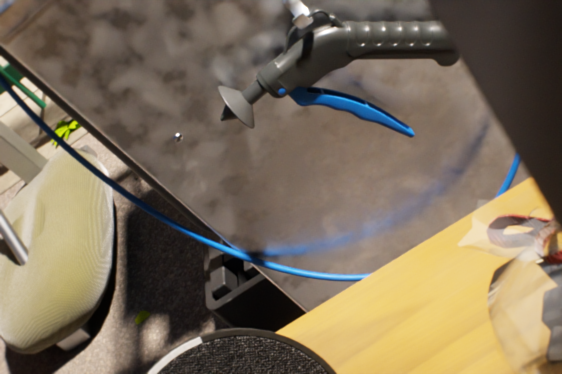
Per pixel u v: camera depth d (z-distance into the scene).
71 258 2.182
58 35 0.934
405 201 1.065
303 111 1.004
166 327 2.111
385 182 1.052
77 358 2.215
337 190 1.047
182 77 0.969
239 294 1.854
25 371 2.289
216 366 0.581
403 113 1.022
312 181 1.038
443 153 1.049
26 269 2.214
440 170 1.057
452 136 1.042
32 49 0.935
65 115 2.743
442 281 0.639
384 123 0.994
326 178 1.039
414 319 0.636
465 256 0.639
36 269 2.192
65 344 2.225
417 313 0.637
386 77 1.003
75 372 2.195
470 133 1.044
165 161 1.003
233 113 0.963
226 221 1.042
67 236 2.218
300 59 0.949
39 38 0.932
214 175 1.018
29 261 2.217
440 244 0.654
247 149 1.012
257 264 1.060
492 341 0.598
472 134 1.045
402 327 0.638
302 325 0.683
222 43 0.962
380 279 0.667
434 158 1.049
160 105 0.978
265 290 1.853
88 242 2.210
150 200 2.357
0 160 2.366
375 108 0.996
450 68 1.010
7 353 2.357
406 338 0.632
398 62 0.998
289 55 0.950
